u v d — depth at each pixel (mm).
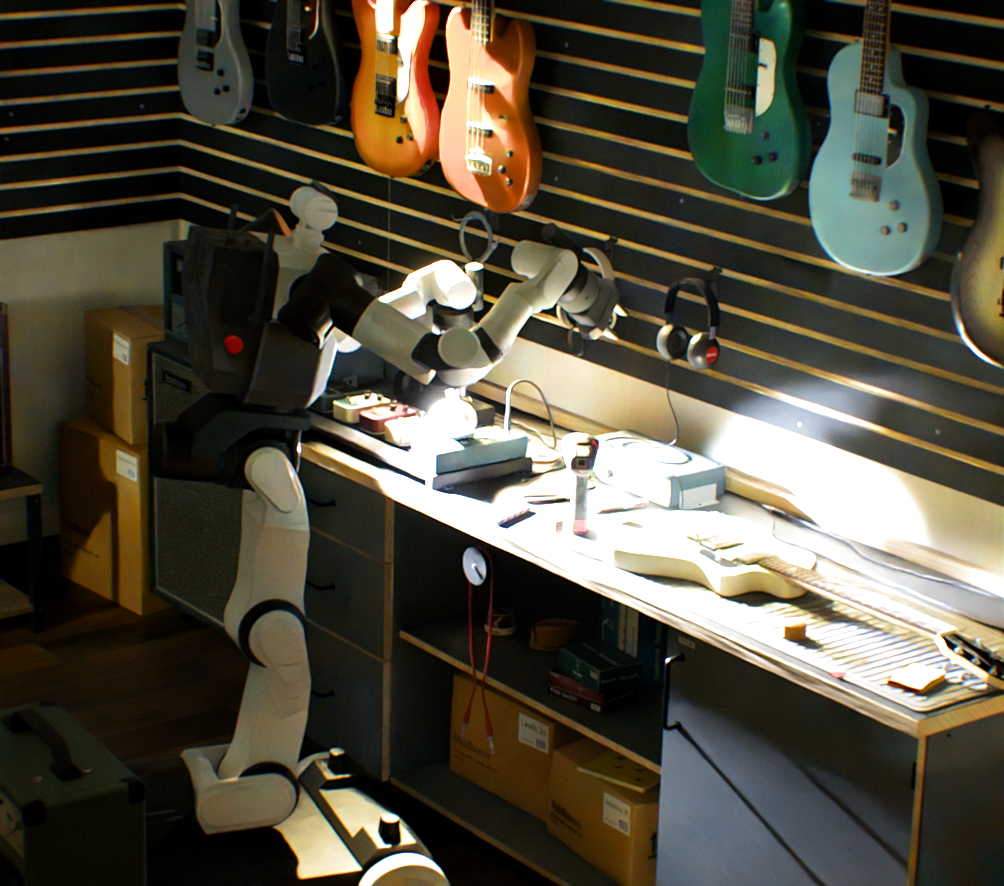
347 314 4649
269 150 6757
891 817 4375
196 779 5088
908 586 4896
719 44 5092
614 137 5617
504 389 6074
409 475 5499
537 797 5492
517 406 6025
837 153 4872
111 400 6907
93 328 6961
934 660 4511
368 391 5818
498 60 5688
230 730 6145
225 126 6947
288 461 4926
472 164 5801
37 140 6864
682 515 5128
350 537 5642
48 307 7033
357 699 5727
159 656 6596
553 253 4708
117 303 7164
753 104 5039
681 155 5446
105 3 6886
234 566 6463
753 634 4615
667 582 4872
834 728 4456
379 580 5574
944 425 4927
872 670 4461
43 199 6919
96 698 6316
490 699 5567
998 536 4885
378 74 6068
